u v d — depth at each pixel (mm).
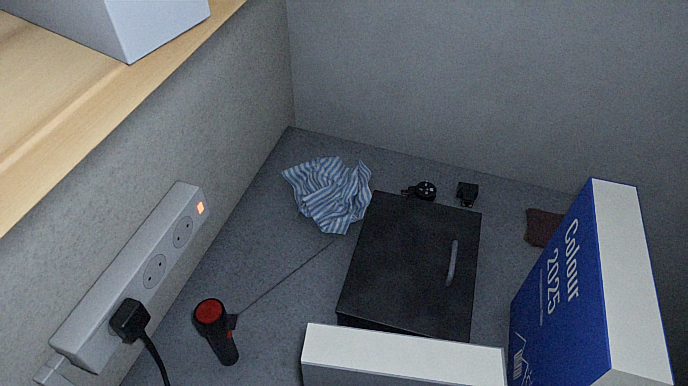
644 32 616
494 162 860
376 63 788
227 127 677
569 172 820
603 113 718
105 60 171
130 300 476
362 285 616
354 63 803
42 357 439
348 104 875
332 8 741
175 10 176
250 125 750
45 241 407
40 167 146
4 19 189
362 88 837
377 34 748
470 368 375
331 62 818
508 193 800
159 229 528
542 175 845
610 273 380
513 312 628
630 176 785
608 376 336
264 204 773
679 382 1181
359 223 750
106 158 453
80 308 460
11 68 166
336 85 851
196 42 209
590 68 674
